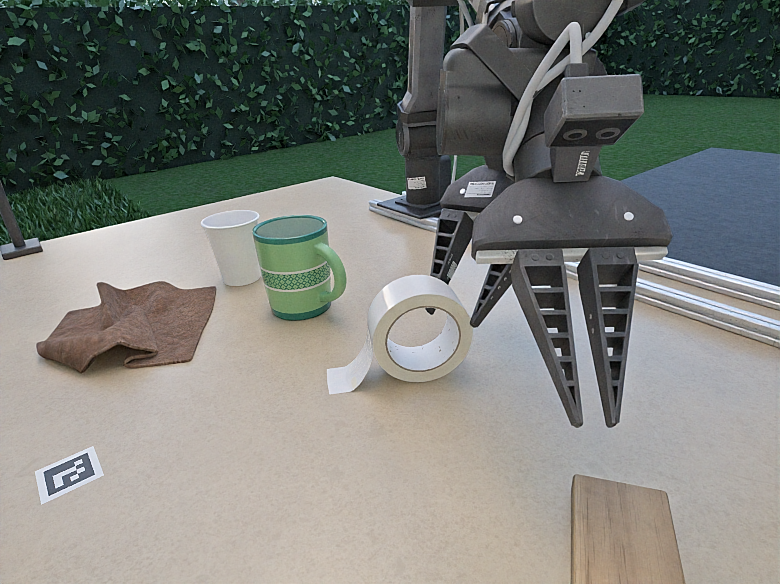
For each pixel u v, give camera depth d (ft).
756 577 0.976
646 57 28.144
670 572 0.934
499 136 1.177
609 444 1.313
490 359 1.692
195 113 17.094
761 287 1.902
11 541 1.148
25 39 13.762
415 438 1.374
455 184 1.716
